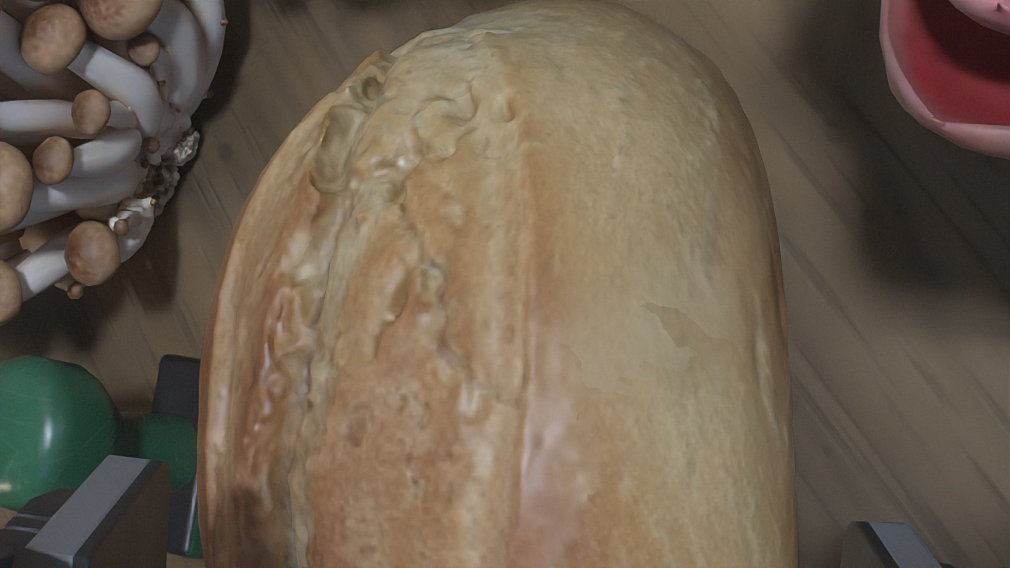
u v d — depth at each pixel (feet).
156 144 1.033
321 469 0.664
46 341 1.125
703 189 0.718
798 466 0.845
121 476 0.538
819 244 0.878
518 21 0.808
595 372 0.648
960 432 0.811
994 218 0.838
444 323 0.665
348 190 0.733
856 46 0.904
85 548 0.463
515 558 0.626
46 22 0.912
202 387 0.741
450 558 0.635
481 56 0.757
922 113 0.502
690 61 0.796
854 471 0.830
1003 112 0.508
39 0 0.921
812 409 0.851
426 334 0.661
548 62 0.747
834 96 0.901
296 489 0.679
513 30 0.793
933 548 0.799
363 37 1.070
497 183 0.689
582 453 0.637
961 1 0.476
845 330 0.856
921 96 0.510
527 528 0.628
